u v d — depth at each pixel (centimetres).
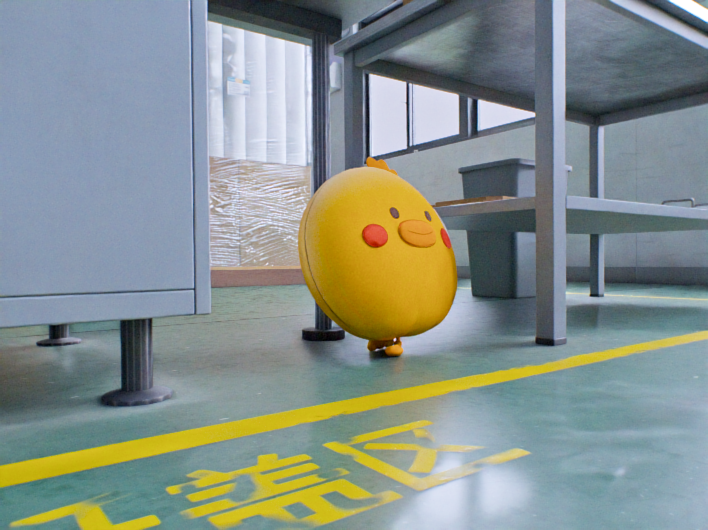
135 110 61.0
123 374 65.7
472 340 111.3
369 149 568.7
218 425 55.4
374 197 91.1
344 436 51.8
